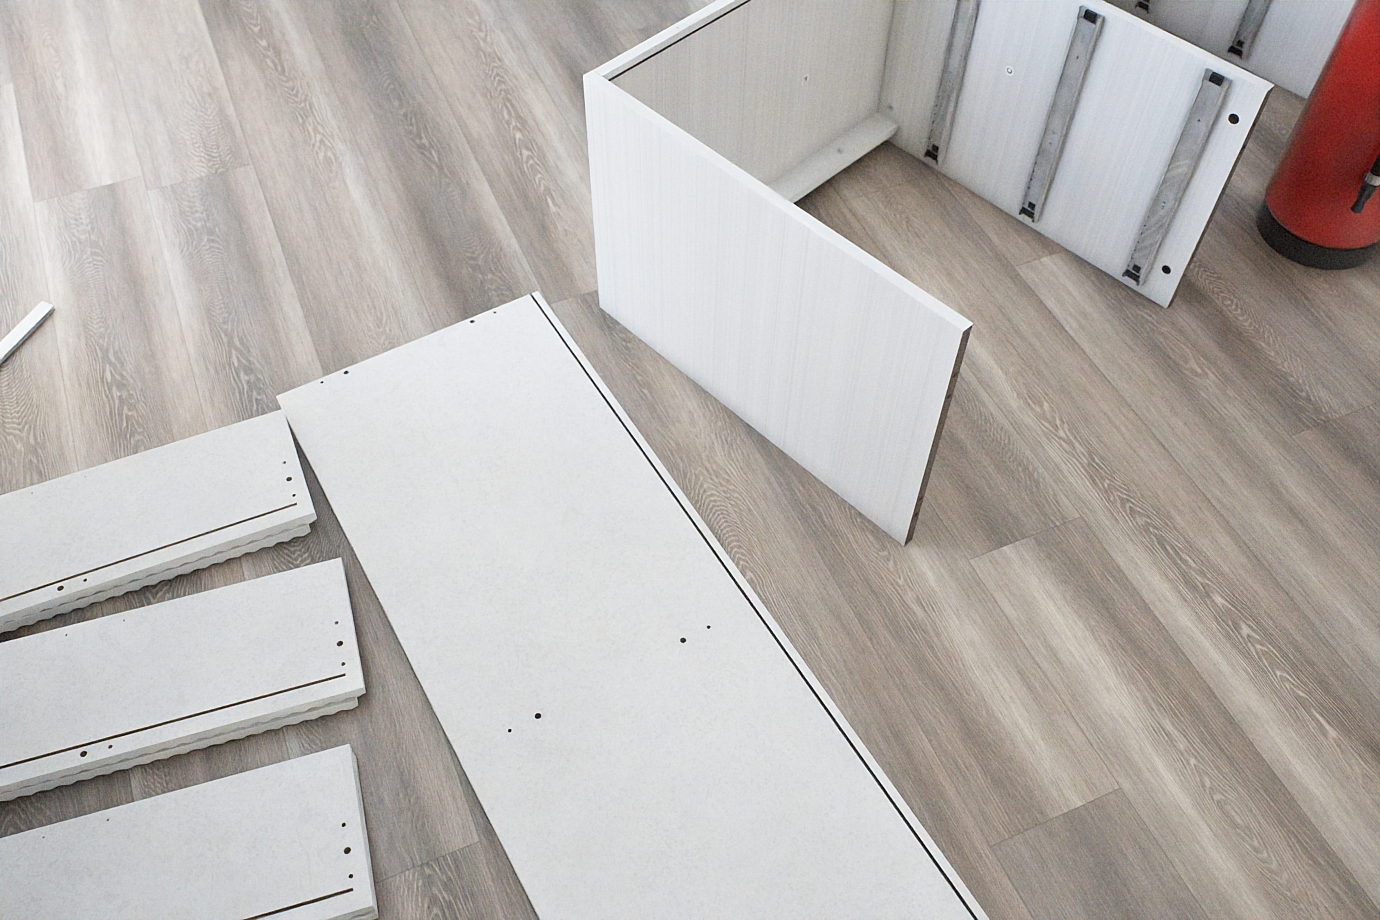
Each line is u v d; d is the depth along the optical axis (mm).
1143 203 1702
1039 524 1552
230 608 1436
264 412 1659
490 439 1612
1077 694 1411
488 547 1511
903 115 1947
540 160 1973
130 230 1872
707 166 1379
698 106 1635
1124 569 1512
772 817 1307
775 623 1448
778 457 1615
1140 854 1300
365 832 1298
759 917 1244
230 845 1268
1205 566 1515
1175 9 2153
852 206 1909
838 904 1252
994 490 1584
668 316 1643
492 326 1733
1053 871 1289
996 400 1674
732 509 1565
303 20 2201
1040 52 1686
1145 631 1461
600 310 1774
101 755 1326
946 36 1792
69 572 1465
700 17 1534
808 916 1245
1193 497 1578
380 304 1780
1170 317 1768
